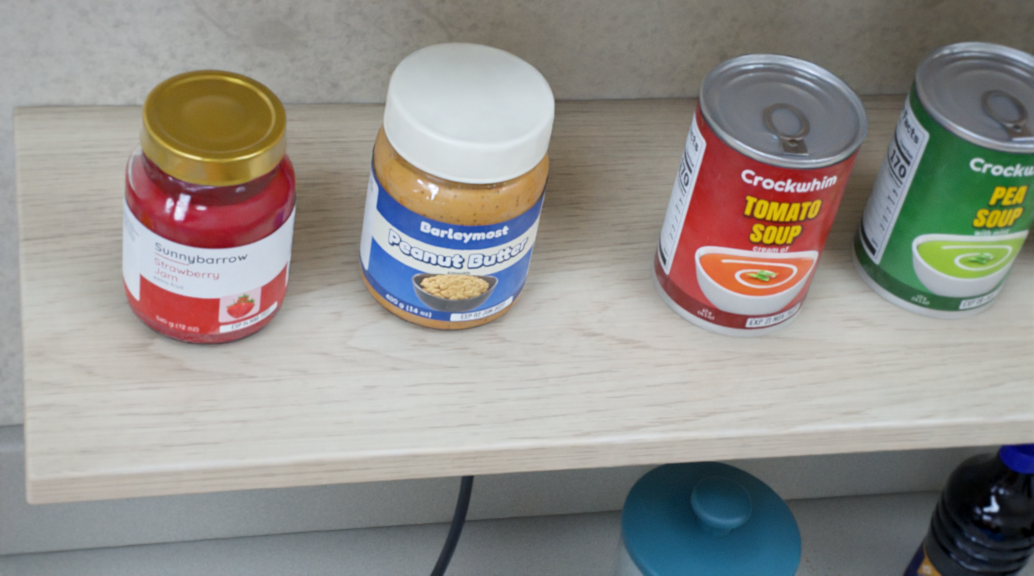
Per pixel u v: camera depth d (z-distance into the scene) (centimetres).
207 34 94.2
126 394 82.6
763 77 87.6
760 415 87.2
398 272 85.8
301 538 120.4
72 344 84.2
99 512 115.1
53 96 95.0
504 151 80.9
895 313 93.4
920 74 89.5
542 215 94.8
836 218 97.9
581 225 94.7
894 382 90.0
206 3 92.9
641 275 92.7
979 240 90.1
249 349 85.5
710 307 89.7
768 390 88.4
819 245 88.5
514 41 98.3
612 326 89.9
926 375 90.7
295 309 87.7
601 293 91.4
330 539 120.6
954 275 91.6
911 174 89.6
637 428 85.5
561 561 122.1
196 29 93.9
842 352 90.9
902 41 103.7
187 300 82.8
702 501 106.2
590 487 123.1
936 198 89.1
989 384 90.8
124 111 95.7
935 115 87.1
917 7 102.3
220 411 82.7
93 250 88.5
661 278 91.4
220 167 78.5
